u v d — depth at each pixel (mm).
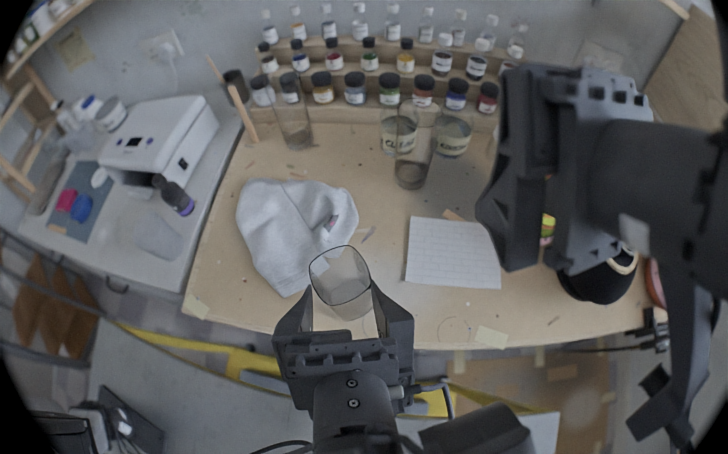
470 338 360
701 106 284
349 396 153
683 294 58
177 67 596
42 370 798
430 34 478
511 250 126
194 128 486
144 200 481
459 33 462
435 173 501
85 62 494
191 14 462
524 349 1095
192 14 462
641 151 69
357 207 467
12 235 627
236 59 595
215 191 508
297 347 181
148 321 1136
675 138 56
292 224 447
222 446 288
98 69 536
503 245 152
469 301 387
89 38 427
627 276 290
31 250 776
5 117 332
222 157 530
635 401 757
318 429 135
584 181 94
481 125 533
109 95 642
